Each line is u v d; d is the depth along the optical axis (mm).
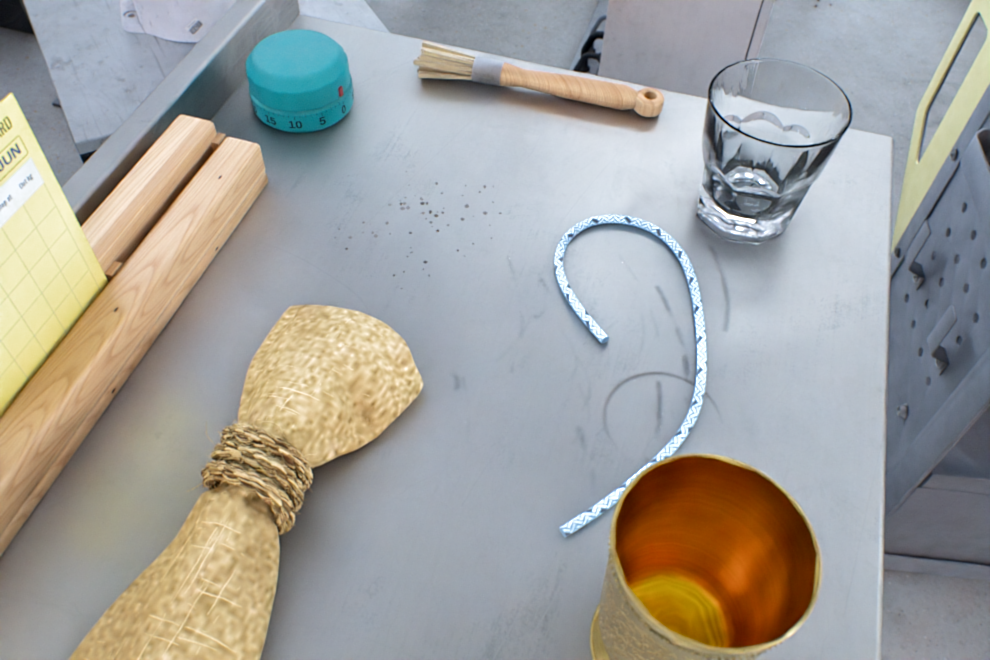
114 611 376
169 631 359
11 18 2180
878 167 602
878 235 559
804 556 308
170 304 493
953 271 1013
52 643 381
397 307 509
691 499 345
